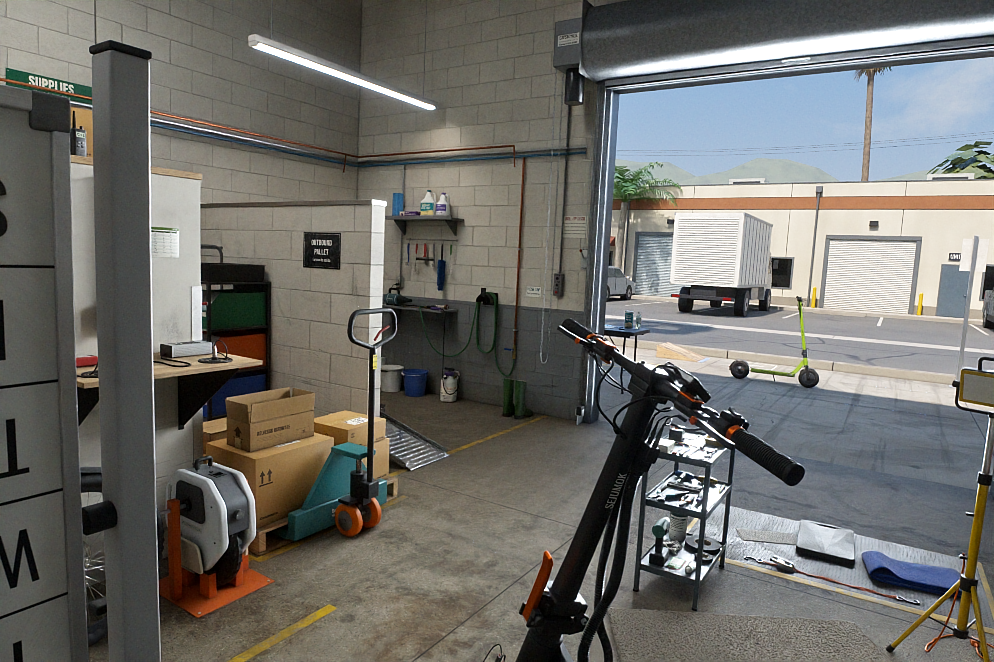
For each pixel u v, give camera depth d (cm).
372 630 249.7
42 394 43.6
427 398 670.2
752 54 462.7
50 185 42.7
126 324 47.3
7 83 440.0
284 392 353.2
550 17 585.6
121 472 48.1
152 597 51.2
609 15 508.7
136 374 48.3
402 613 262.8
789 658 239.5
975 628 266.6
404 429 498.7
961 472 489.1
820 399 758.1
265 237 453.5
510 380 601.2
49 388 43.9
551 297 592.2
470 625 256.4
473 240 651.5
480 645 243.2
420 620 258.3
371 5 704.0
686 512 275.3
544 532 349.0
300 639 241.4
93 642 228.6
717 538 347.7
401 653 235.9
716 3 461.4
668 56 488.9
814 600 286.8
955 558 332.8
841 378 922.2
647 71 516.3
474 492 404.8
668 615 266.9
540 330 615.9
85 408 237.8
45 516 44.5
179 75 544.9
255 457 307.4
